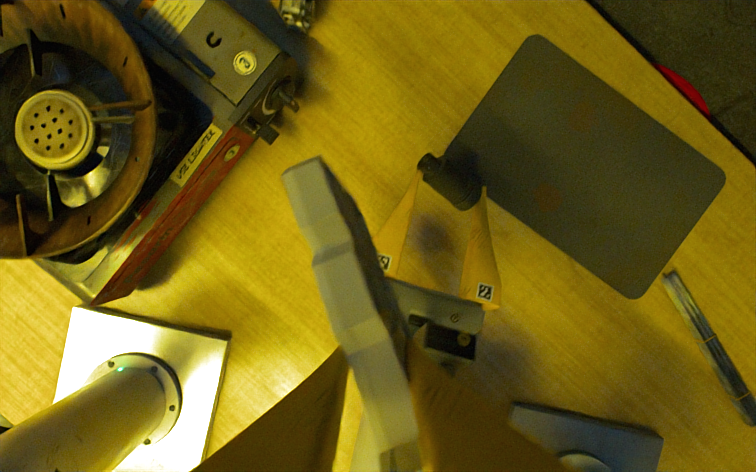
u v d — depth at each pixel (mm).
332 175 221
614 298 515
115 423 400
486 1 502
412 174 508
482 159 506
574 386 518
